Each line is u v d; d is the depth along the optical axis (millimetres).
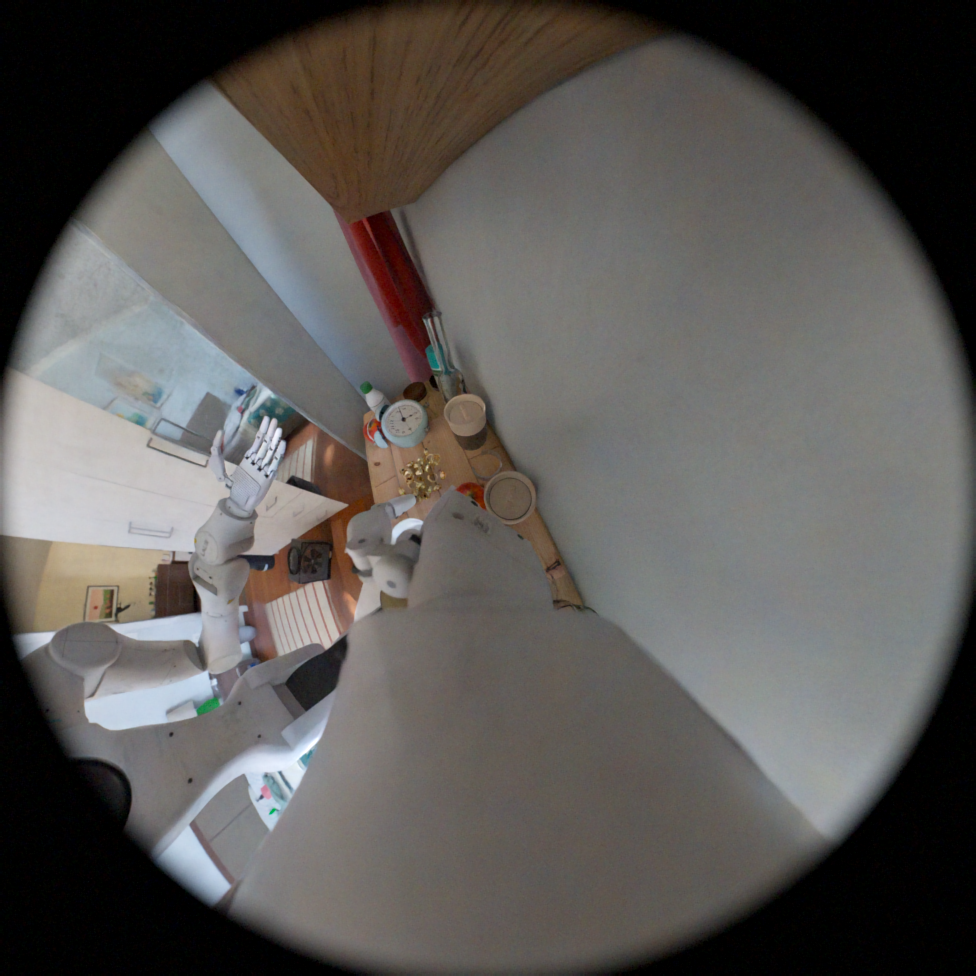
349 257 304
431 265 196
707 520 51
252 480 167
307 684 179
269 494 574
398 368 959
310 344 487
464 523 76
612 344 65
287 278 233
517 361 165
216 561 108
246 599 951
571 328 82
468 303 178
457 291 182
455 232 91
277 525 789
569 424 142
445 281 193
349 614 948
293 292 290
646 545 101
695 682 52
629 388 71
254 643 786
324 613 941
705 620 53
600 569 185
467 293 163
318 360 547
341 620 932
